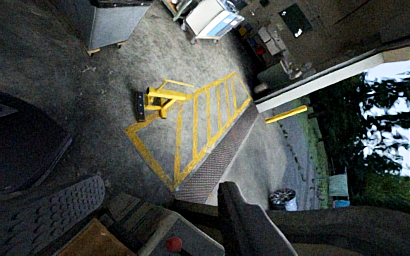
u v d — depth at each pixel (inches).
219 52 112.59
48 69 30.17
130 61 53.89
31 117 20.93
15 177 18.07
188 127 66.04
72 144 32.68
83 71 39.01
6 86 24.68
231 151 83.15
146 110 53.62
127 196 29.50
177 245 9.53
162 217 14.64
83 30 30.96
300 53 158.70
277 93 115.65
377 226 12.19
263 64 174.18
